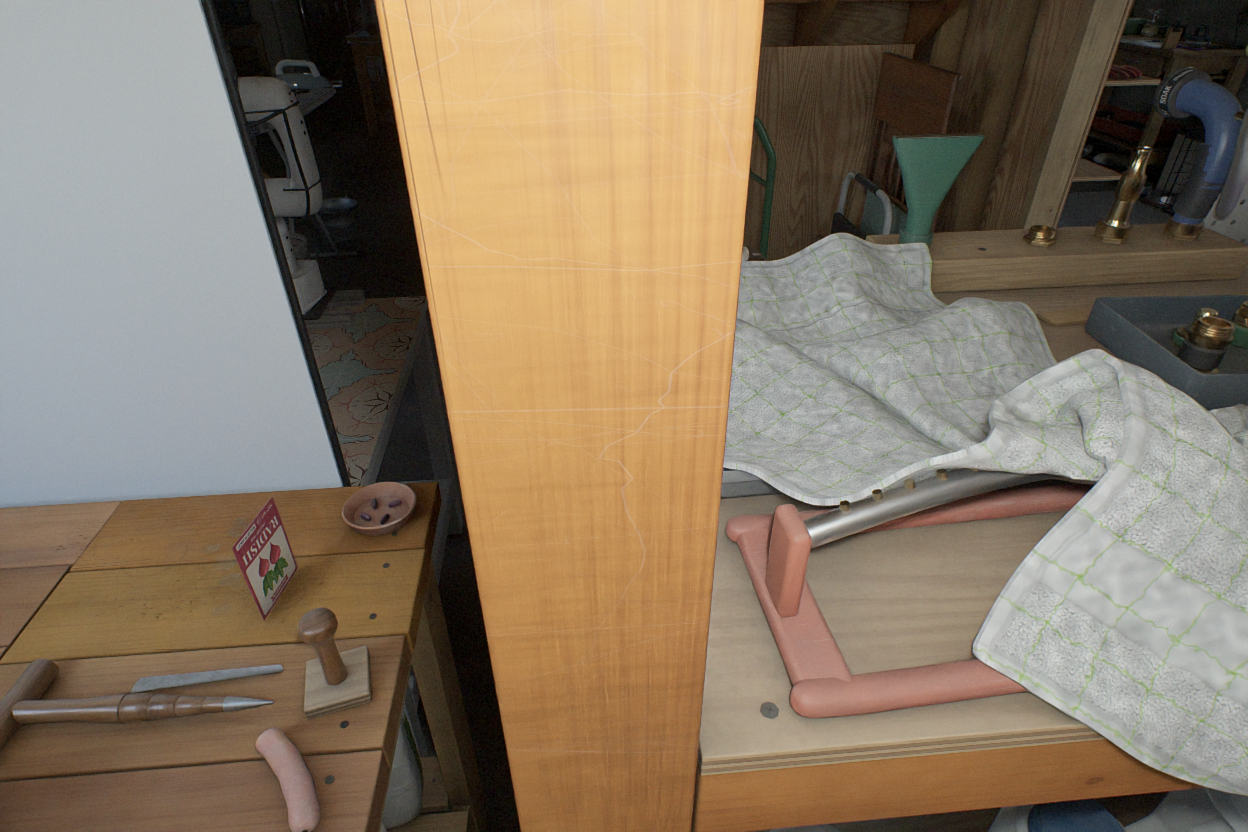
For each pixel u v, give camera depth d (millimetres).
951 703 360
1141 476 339
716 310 205
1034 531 464
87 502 1029
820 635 379
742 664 381
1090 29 1826
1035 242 791
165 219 819
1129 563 349
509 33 161
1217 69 4800
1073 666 354
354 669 732
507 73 166
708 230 191
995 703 360
